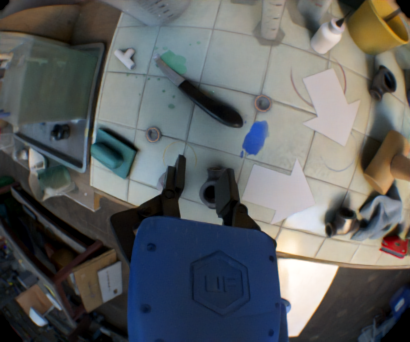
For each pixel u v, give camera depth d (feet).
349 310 3.984
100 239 5.427
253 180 1.109
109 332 6.258
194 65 1.054
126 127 1.234
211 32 0.988
